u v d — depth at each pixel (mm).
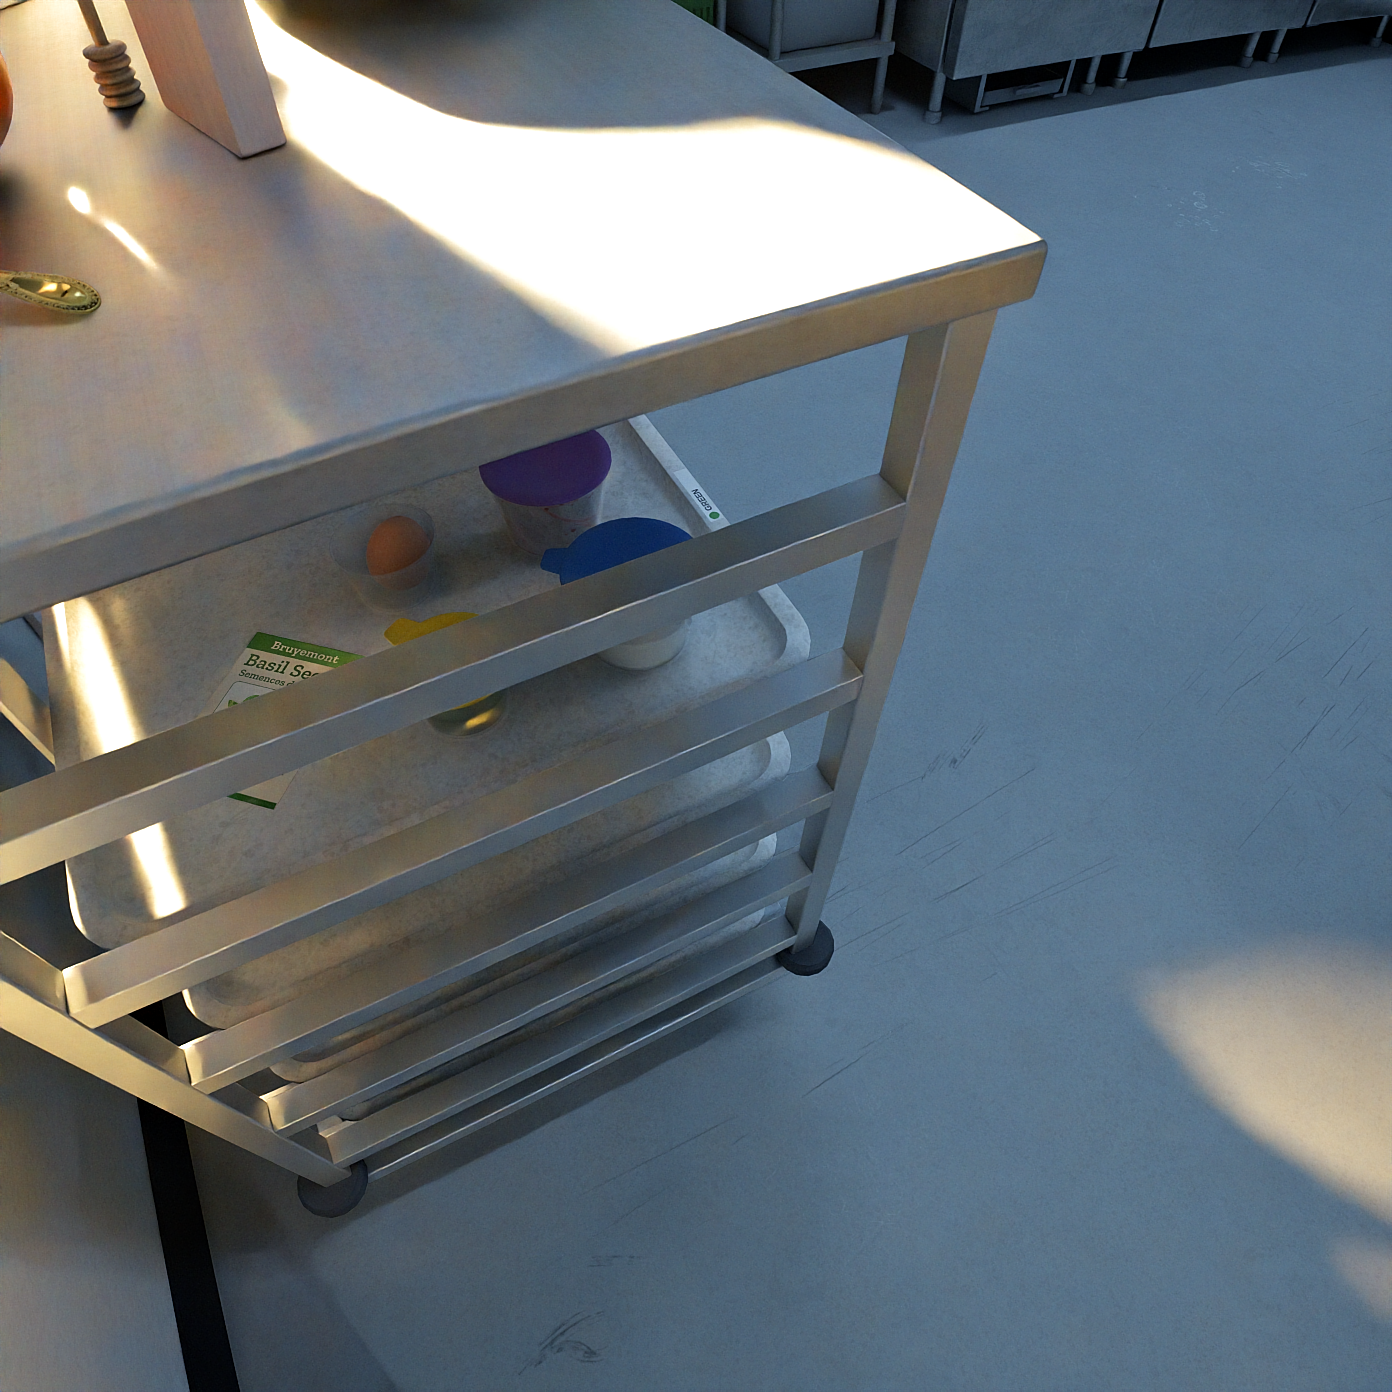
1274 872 1191
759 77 436
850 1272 919
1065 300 2039
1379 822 1235
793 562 426
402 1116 766
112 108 422
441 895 636
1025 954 1125
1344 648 1425
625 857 618
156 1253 825
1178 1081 1032
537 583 630
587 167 374
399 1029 694
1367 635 1442
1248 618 1462
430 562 609
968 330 365
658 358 295
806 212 350
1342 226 2302
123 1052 464
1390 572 1529
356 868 465
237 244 336
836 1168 980
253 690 573
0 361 292
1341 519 1609
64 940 911
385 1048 670
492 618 389
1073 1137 997
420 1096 776
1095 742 1316
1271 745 1313
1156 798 1260
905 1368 868
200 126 399
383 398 277
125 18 508
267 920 448
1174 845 1216
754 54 456
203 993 575
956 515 1602
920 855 1207
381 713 369
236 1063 534
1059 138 2586
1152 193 2382
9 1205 644
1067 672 1393
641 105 414
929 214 350
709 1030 1070
